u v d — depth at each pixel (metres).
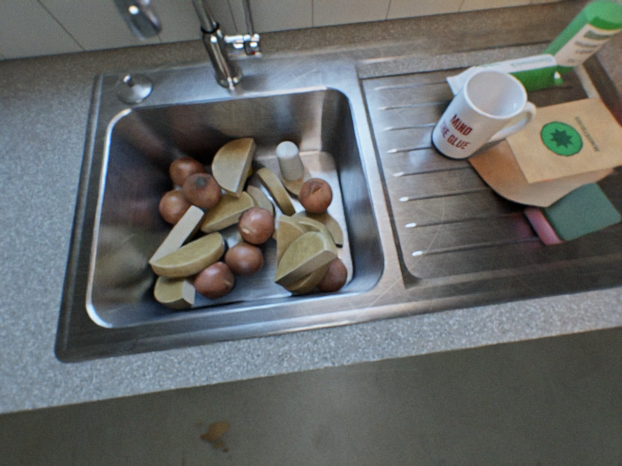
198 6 0.324
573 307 0.327
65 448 1.051
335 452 1.039
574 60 0.404
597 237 0.357
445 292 0.332
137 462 1.036
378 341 0.318
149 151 0.494
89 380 0.309
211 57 0.384
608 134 0.398
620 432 1.049
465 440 1.046
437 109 0.422
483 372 1.116
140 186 0.465
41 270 0.347
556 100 0.424
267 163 0.584
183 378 0.308
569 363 1.123
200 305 0.496
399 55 0.447
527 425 1.059
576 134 0.399
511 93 0.326
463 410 1.076
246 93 0.427
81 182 0.380
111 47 0.458
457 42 0.455
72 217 0.369
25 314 0.331
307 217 0.516
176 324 0.324
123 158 0.433
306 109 0.469
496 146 0.396
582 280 0.334
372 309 0.326
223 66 0.398
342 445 1.045
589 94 0.426
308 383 1.111
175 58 0.453
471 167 0.389
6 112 0.423
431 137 0.406
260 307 0.331
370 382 1.109
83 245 0.354
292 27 0.465
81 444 1.055
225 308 0.390
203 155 0.554
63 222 0.367
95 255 0.354
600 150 0.391
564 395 1.088
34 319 0.329
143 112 0.430
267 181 0.494
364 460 1.030
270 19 0.447
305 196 0.471
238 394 1.101
